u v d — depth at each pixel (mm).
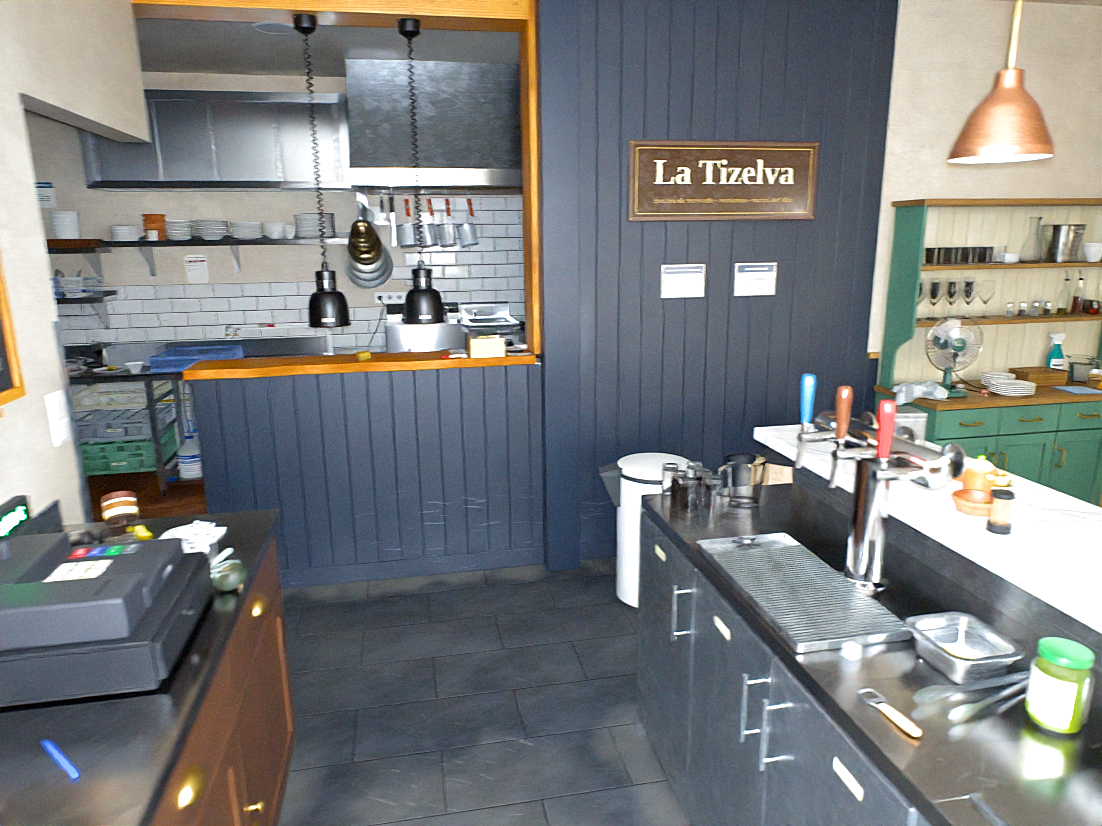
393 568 3872
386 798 2358
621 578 3559
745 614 1707
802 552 1929
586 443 3924
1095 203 3853
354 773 2471
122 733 1256
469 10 3346
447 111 4944
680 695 2174
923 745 1232
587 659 3119
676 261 3789
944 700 1349
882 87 3785
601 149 3588
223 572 1745
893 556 1952
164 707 1325
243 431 3571
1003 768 1177
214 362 3645
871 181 3891
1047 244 4009
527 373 3774
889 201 3949
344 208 5612
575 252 3576
